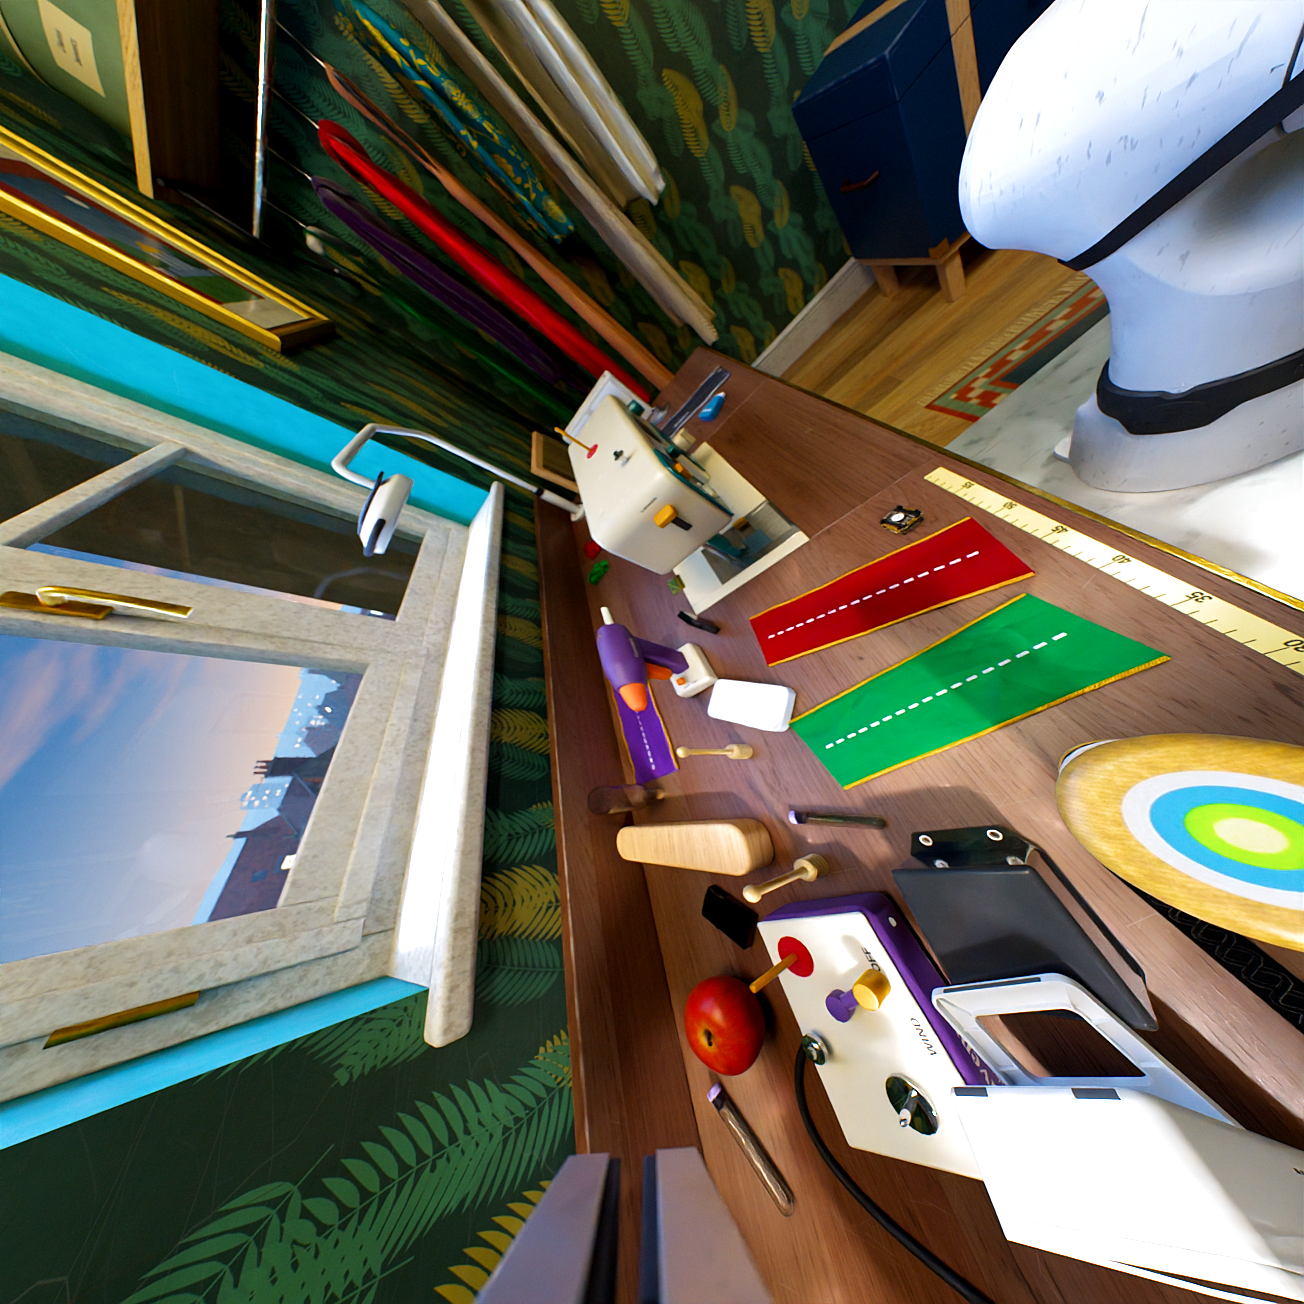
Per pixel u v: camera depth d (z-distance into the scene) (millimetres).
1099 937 184
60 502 508
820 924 254
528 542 912
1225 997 174
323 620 607
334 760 484
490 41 885
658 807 472
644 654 429
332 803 453
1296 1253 103
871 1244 228
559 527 999
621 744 569
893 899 273
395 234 1000
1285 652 190
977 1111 149
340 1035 262
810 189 1250
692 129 1098
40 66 748
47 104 891
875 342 1395
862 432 428
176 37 776
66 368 617
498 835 414
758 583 470
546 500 975
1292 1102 156
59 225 623
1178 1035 179
